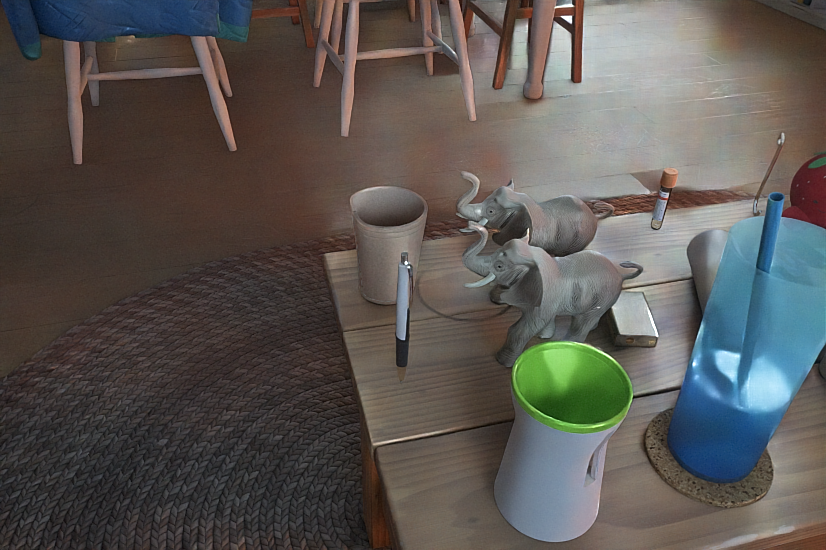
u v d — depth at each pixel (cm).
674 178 79.1
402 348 59.3
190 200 182.4
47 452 115.8
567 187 192.6
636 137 219.1
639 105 239.4
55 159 198.5
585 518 50.0
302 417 123.0
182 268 158.6
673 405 61.4
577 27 243.2
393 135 216.2
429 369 64.2
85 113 223.6
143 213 176.8
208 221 174.5
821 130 226.7
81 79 199.9
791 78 263.4
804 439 58.7
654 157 208.4
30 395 125.5
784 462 56.7
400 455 56.3
